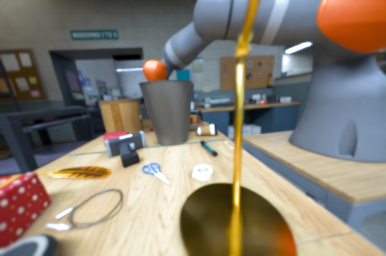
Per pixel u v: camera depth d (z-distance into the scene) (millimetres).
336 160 341
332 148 355
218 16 368
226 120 2164
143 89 527
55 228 228
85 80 6009
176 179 349
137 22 2231
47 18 2074
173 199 280
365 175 277
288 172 355
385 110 312
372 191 234
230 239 187
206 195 272
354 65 363
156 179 355
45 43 2150
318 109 387
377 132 316
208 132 686
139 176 375
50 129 2488
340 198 244
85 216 254
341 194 241
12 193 218
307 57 6077
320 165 324
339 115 348
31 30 2087
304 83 2162
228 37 414
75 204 286
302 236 192
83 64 5981
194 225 211
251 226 203
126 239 206
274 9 347
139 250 189
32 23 2067
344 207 239
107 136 583
